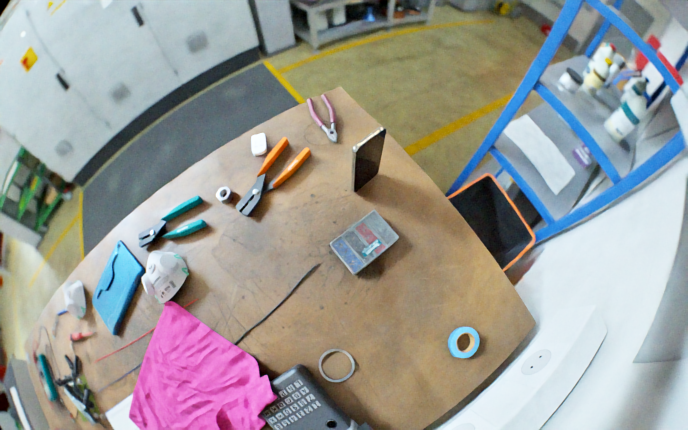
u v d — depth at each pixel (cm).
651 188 32.5
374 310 41.8
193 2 111.2
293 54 204.5
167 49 130.6
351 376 37.6
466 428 22.5
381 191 49.9
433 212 48.4
